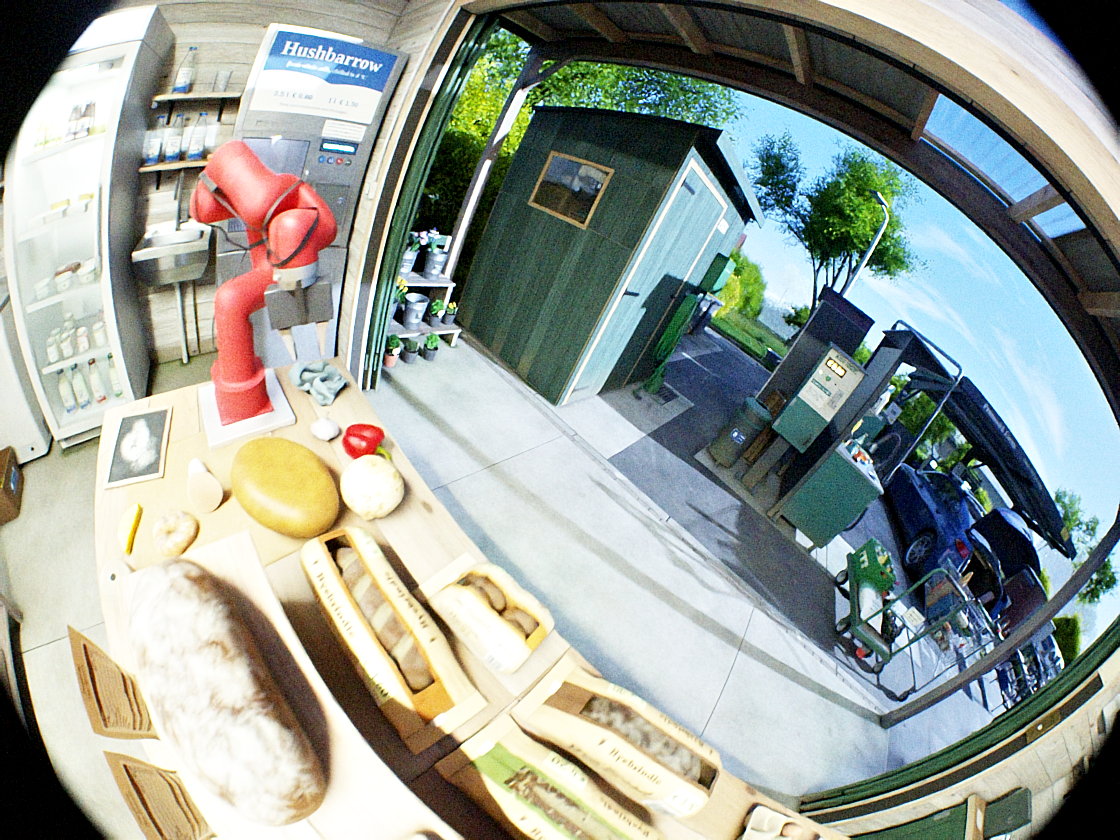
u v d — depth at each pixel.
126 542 0.232
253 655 0.164
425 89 0.972
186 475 0.395
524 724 0.397
